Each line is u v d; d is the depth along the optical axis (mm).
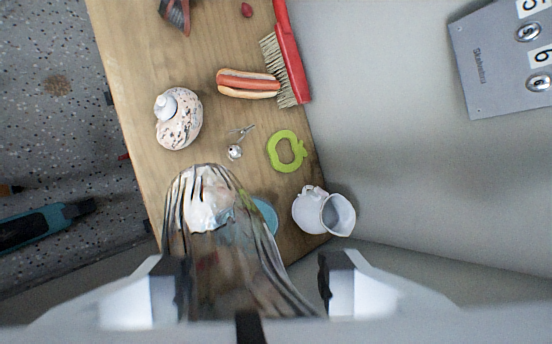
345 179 497
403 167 389
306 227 442
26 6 890
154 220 353
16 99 850
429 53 317
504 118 272
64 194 899
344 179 500
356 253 87
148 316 73
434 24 304
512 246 296
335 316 77
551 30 213
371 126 418
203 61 421
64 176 904
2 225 749
